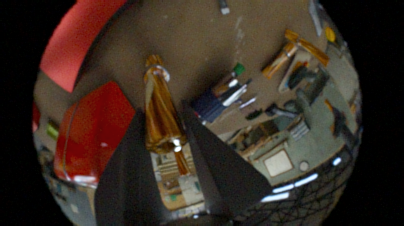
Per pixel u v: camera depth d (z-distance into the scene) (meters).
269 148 2.631
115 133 0.100
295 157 1.807
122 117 0.127
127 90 0.155
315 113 1.322
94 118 0.077
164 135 0.057
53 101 0.063
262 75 0.247
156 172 4.053
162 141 0.060
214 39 0.140
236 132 3.242
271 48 0.179
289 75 0.270
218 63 0.180
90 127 0.071
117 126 0.108
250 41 0.156
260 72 0.235
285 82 0.301
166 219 0.062
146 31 0.099
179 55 0.146
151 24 0.094
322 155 1.056
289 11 0.089
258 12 0.106
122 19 0.071
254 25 0.129
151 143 0.057
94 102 0.092
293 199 2.345
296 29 0.132
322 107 1.130
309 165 1.366
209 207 0.067
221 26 0.124
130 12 0.069
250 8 0.100
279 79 0.293
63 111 0.097
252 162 3.153
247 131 2.598
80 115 0.081
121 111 0.128
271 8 0.094
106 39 0.079
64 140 0.059
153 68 0.104
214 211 0.052
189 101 0.234
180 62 0.156
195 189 6.503
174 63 0.153
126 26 0.081
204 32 0.127
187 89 0.206
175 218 4.871
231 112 0.343
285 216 1.724
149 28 0.098
